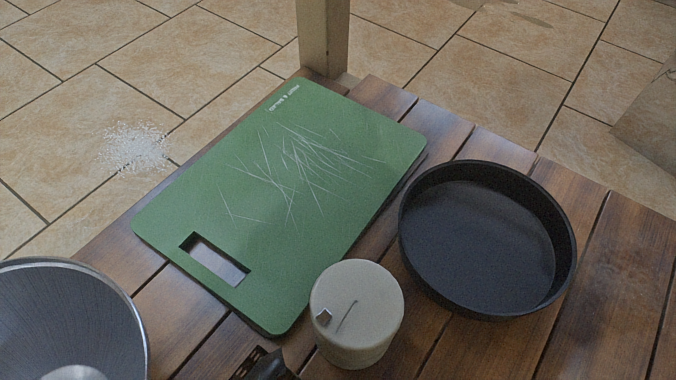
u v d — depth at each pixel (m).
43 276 0.362
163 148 0.827
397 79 0.969
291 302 0.430
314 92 0.618
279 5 1.137
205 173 0.524
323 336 0.341
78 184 0.770
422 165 0.562
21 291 0.364
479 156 0.575
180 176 0.520
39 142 0.827
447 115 0.620
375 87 0.652
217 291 0.435
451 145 0.585
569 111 0.923
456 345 0.425
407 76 0.976
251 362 0.256
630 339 0.433
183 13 1.103
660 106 0.776
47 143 0.826
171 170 0.795
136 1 1.132
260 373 0.196
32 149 0.816
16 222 0.719
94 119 0.868
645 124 0.816
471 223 0.508
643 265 0.484
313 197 0.508
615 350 0.426
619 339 0.432
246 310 0.424
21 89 0.916
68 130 0.848
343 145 0.558
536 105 0.931
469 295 0.454
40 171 0.785
